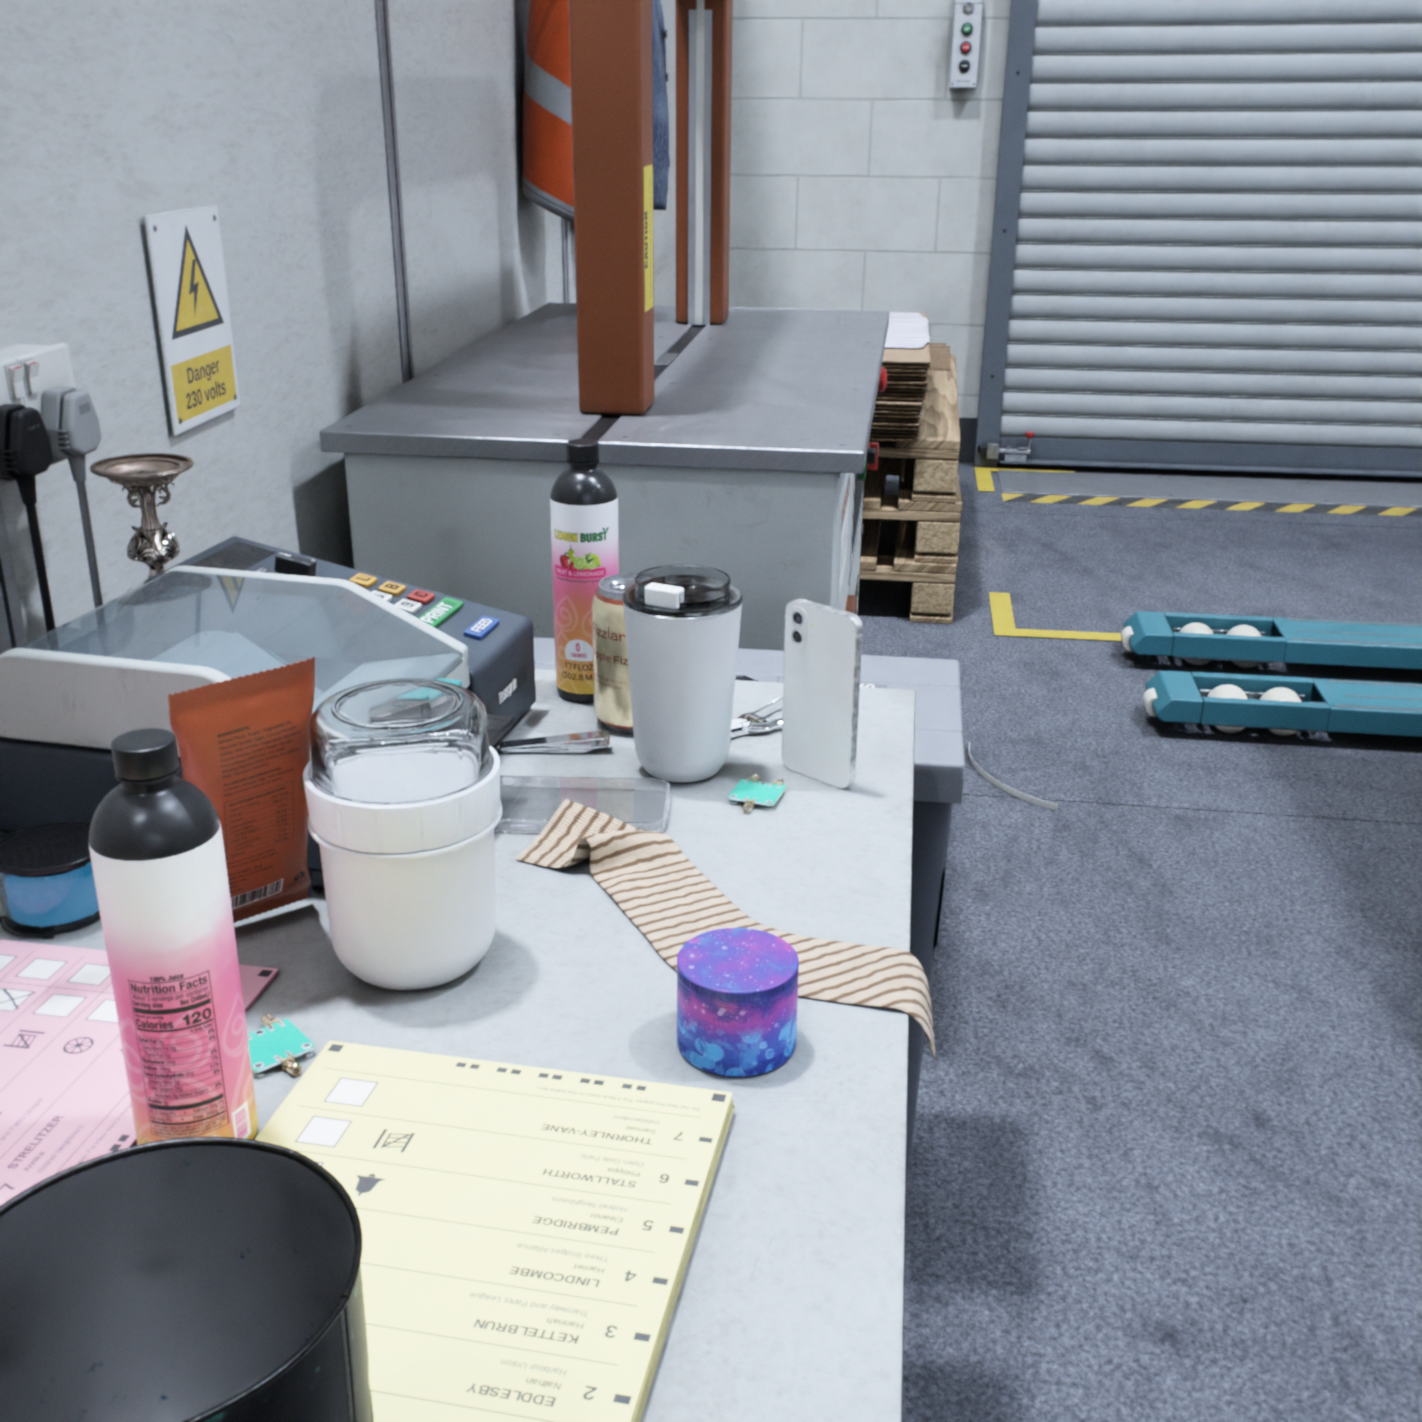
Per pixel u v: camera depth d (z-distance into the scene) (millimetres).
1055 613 3668
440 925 822
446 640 1071
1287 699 2948
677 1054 793
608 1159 697
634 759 1140
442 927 823
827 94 4779
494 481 1751
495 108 2516
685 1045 783
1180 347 4877
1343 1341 1548
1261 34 4518
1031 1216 1707
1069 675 3280
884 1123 742
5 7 1185
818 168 4862
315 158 1788
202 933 658
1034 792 2732
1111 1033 2038
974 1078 1942
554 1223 658
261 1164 416
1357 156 4604
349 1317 368
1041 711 3089
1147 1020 2067
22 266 1221
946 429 3552
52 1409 420
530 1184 681
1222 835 2582
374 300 2004
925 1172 1774
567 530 1187
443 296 2294
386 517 1786
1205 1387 1490
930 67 4712
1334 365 4831
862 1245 665
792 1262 655
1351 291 4745
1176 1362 1518
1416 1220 1713
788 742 1118
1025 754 2888
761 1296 636
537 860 986
